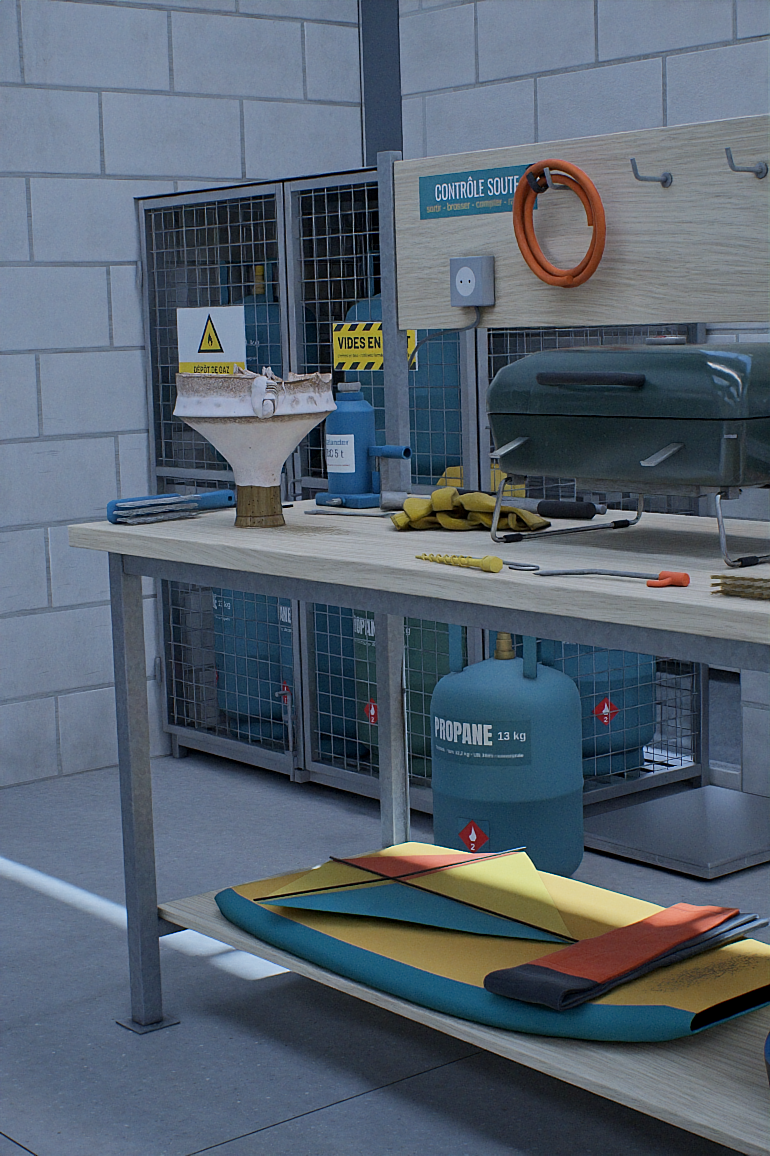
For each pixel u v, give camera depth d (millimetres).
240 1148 2758
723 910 2886
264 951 3020
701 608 2100
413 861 3291
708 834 4161
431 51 5285
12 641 4965
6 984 3482
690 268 2917
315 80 5431
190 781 4997
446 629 4606
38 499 4979
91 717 5135
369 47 5478
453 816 3793
